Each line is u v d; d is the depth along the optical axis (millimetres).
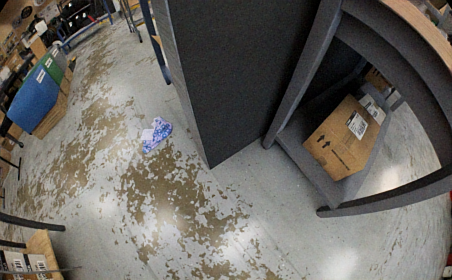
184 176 832
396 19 90
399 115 1151
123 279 554
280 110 595
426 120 145
